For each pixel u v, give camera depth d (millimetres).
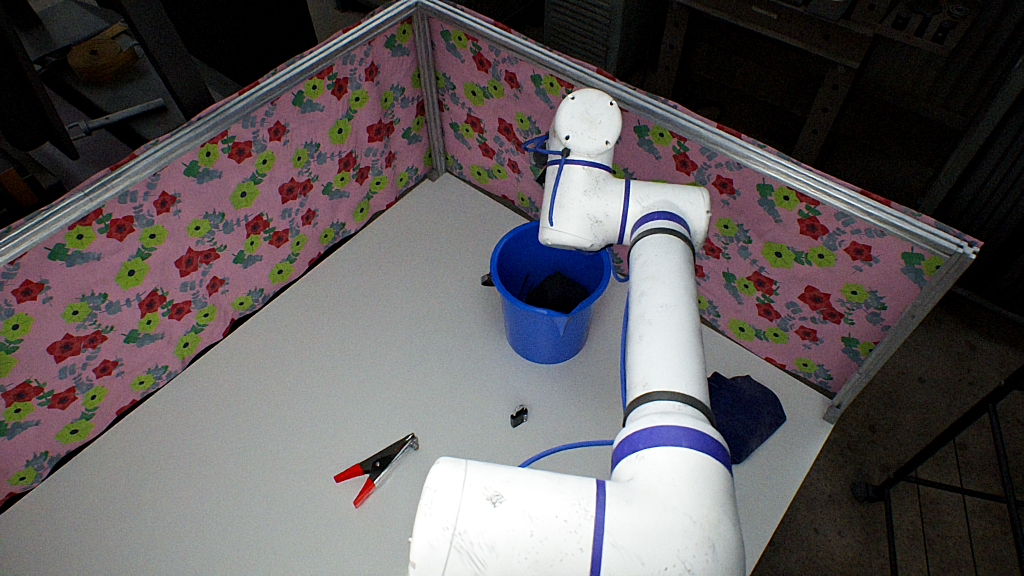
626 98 1354
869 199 1173
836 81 2549
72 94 2001
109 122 1830
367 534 1398
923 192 2899
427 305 1754
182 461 1499
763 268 1459
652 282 808
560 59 1434
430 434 1533
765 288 1493
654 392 657
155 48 1418
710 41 3327
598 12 3172
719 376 1602
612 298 1763
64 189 1674
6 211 1592
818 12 2396
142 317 1462
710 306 1676
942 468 2262
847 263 1313
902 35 2209
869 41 2372
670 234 887
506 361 1649
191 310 1577
